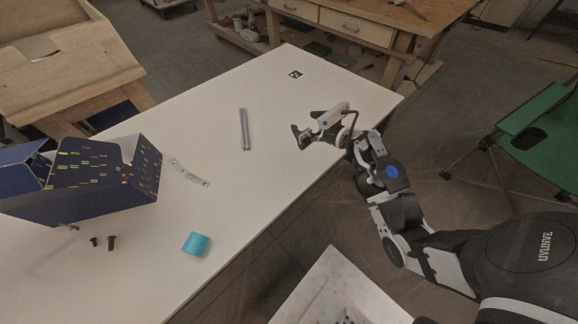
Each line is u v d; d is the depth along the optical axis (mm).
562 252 143
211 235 572
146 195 599
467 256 225
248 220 595
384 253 1241
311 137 489
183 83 2381
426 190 1483
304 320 687
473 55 2576
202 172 700
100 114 1659
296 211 1415
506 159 1625
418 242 303
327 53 2194
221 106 907
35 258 549
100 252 554
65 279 517
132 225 596
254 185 664
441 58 2554
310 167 700
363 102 897
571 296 127
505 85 2193
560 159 1113
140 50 2901
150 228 589
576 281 129
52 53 963
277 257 1244
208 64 2621
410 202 365
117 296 492
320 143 763
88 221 607
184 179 685
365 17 1240
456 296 1104
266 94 950
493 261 175
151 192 622
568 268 134
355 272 776
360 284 753
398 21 1126
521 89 2145
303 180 670
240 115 831
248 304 1108
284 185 661
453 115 1940
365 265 1205
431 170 1583
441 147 1715
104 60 816
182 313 1093
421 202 1429
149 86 2364
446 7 1216
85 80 810
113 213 620
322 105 893
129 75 886
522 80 2238
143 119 870
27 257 551
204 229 583
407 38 1220
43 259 547
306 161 716
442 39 1860
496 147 1617
